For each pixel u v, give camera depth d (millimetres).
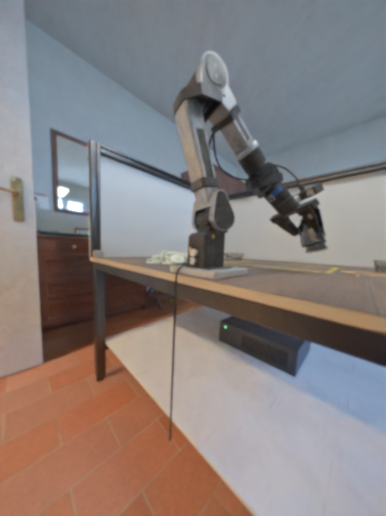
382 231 878
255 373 709
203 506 479
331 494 360
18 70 820
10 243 865
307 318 220
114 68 1752
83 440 629
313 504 344
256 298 256
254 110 2201
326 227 1037
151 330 1042
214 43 1506
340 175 952
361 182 923
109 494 495
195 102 325
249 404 564
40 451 590
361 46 1485
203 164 349
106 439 635
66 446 608
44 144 1552
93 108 1782
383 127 2224
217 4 1266
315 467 404
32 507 465
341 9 1266
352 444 457
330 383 671
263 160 431
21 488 500
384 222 872
